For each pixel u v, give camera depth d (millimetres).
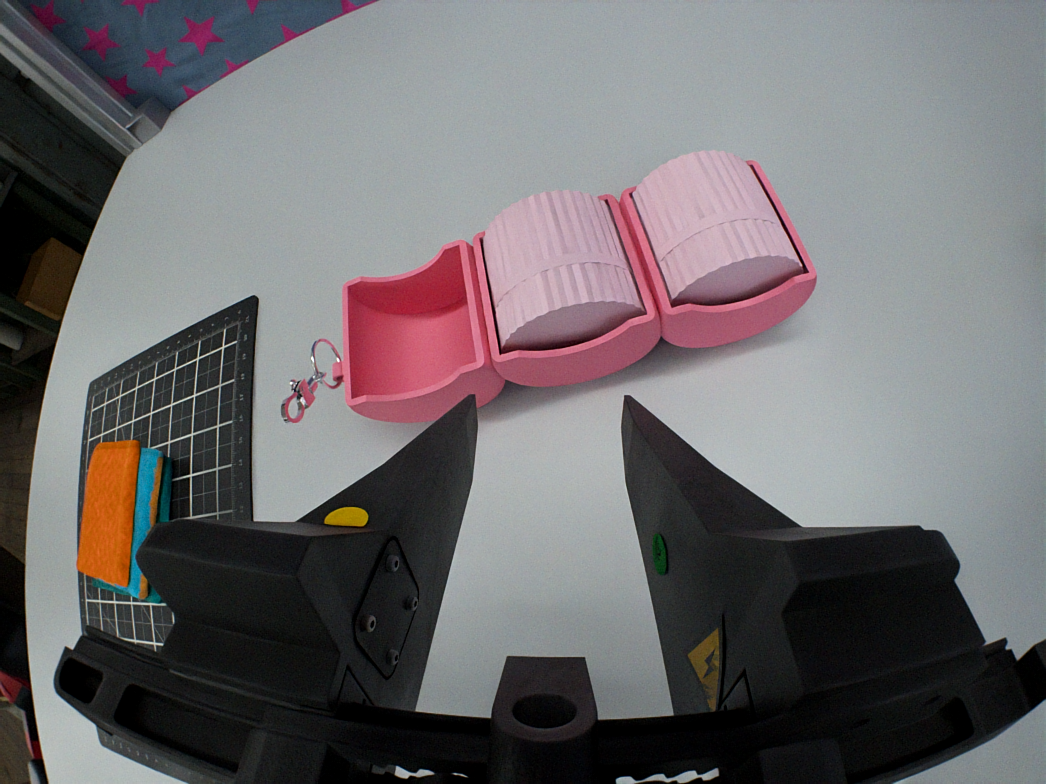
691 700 77
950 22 208
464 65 294
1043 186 163
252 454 243
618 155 236
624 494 189
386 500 81
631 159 233
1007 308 159
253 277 284
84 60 326
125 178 427
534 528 194
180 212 346
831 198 199
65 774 223
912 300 175
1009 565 131
